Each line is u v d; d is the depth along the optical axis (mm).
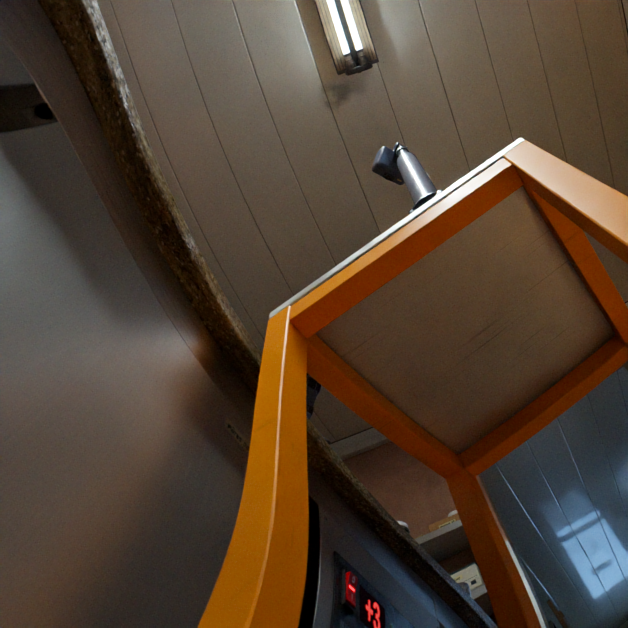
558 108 2292
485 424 643
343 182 1896
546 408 648
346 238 1944
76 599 195
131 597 211
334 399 2040
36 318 209
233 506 293
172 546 234
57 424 202
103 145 324
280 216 1796
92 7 318
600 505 3177
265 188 1749
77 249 250
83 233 261
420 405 587
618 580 3700
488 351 619
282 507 239
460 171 2128
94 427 216
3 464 183
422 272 553
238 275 1745
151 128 1488
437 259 559
